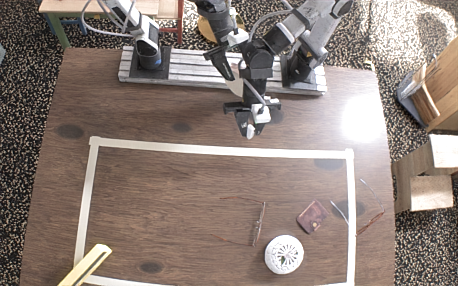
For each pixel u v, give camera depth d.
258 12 2.443
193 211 0.954
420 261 1.550
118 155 1.036
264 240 0.906
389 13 2.478
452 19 2.494
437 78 1.867
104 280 0.859
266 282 0.847
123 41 2.332
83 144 1.052
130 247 0.906
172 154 1.035
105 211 0.955
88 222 0.939
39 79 2.206
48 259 0.883
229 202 0.964
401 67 2.222
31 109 2.103
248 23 2.394
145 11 1.808
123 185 0.992
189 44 2.311
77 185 0.991
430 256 1.554
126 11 0.881
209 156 1.030
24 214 1.790
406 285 1.490
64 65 1.189
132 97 1.126
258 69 0.762
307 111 1.093
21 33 2.395
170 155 1.034
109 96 1.129
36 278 0.853
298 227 0.918
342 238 0.891
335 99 1.111
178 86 1.142
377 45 2.314
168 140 1.056
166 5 2.113
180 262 0.885
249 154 1.030
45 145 1.051
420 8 2.532
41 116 2.080
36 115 2.084
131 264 0.883
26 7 2.518
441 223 1.648
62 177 1.003
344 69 1.168
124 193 0.981
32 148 1.981
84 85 1.150
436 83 1.878
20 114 2.088
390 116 2.036
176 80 1.115
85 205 0.963
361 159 1.007
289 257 0.816
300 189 0.973
